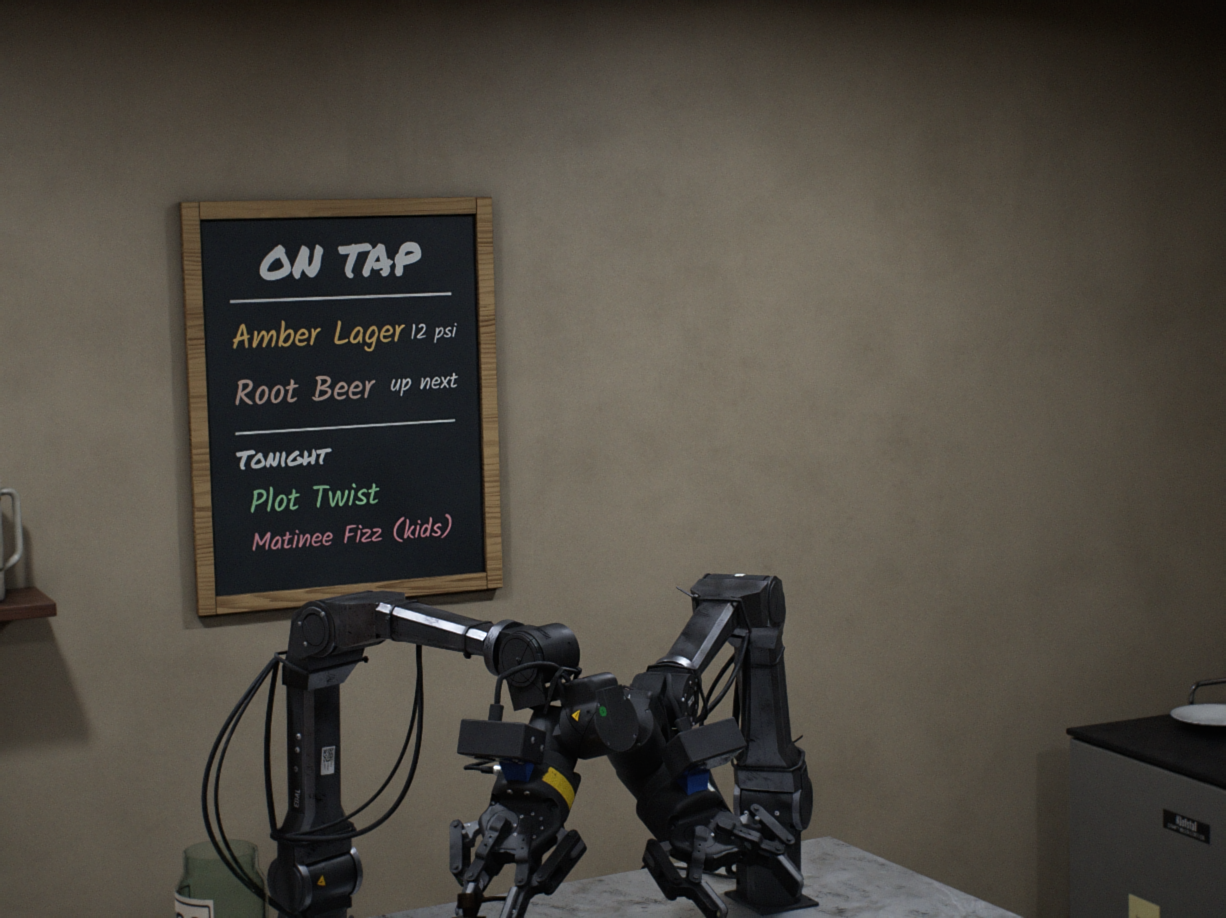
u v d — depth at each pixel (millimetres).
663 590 3478
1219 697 3952
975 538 3710
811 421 3561
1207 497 3902
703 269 3458
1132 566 3848
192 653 3177
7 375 3037
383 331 3242
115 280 3086
